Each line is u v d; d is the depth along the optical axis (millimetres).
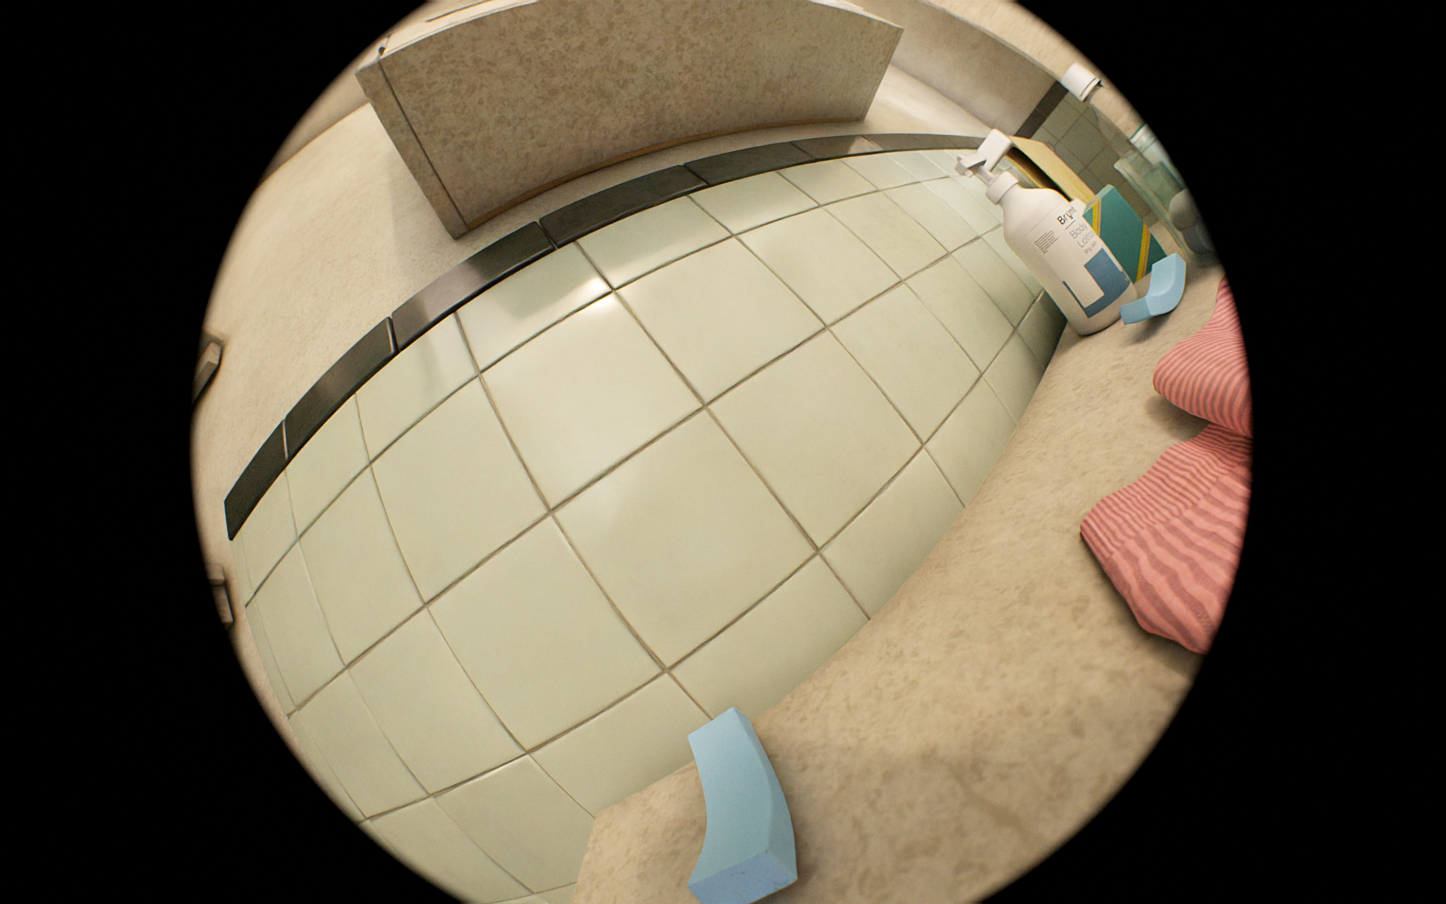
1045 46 215
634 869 60
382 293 195
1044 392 190
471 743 120
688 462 184
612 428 184
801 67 237
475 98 126
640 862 63
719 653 157
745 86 240
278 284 181
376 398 167
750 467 188
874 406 208
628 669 149
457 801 102
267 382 154
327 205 222
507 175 200
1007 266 293
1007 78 415
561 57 135
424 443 165
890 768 63
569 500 172
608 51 149
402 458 160
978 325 249
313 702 95
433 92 102
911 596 138
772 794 68
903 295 242
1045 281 192
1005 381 235
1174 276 83
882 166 311
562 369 190
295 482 138
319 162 257
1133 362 107
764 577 172
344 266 198
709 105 246
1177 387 56
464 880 74
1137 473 70
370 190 232
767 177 267
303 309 179
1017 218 179
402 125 106
